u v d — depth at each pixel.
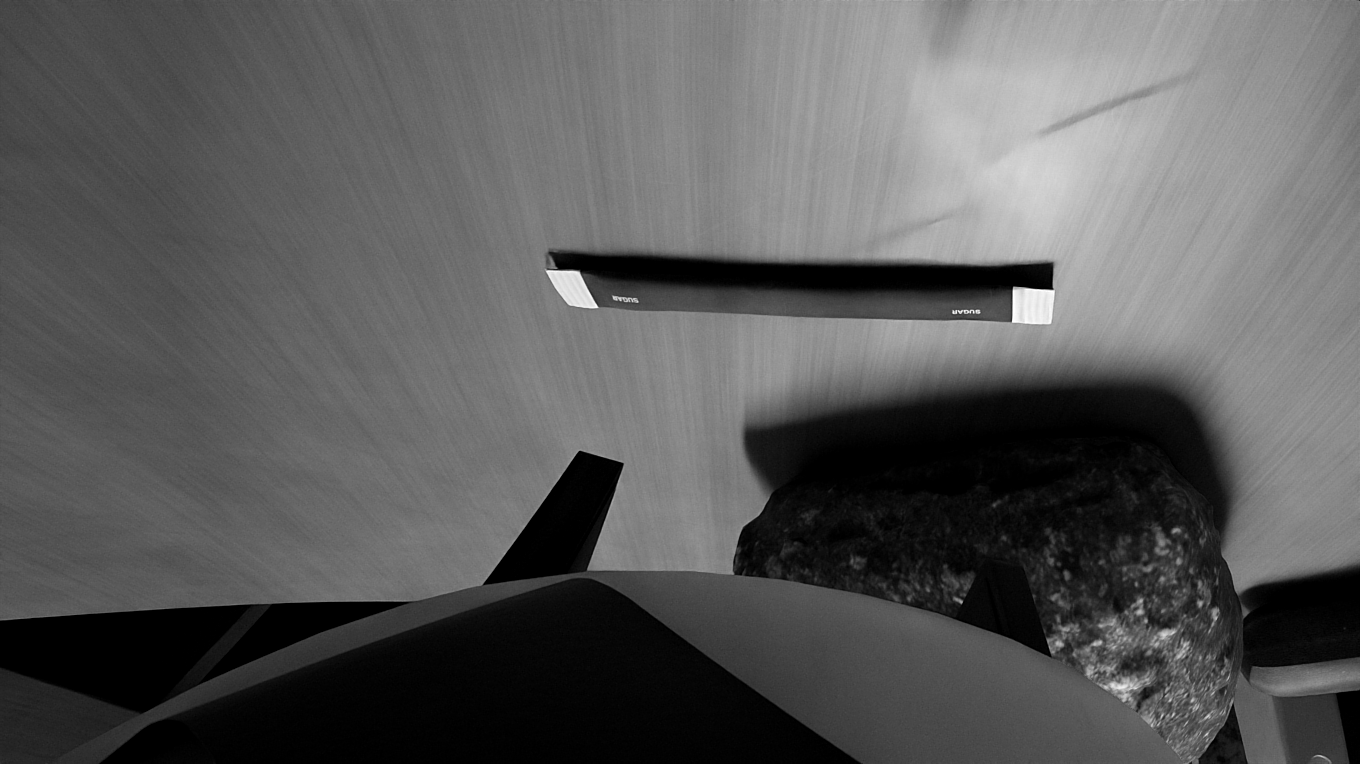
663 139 0.127
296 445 0.183
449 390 0.172
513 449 0.192
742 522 0.228
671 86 0.120
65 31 0.106
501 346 0.162
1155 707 0.169
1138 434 0.205
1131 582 0.165
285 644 0.850
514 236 0.140
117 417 0.169
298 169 0.125
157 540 0.210
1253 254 0.159
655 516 0.223
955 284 0.153
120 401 0.165
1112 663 0.163
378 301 0.149
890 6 0.115
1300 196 0.149
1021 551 0.165
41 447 0.174
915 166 0.136
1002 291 0.153
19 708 0.333
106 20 0.105
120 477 0.186
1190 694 0.177
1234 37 0.124
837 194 0.139
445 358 0.164
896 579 0.165
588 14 0.110
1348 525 0.263
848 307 0.151
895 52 0.120
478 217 0.136
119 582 0.224
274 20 0.106
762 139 0.129
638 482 0.208
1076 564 0.164
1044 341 0.173
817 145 0.131
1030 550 0.165
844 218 0.143
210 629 0.459
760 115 0.126
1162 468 0.185
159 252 0.135
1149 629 0.165
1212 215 0.151
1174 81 0.129
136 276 0.139
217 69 0.111
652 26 0.113
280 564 0.228
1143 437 0.206
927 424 0.194
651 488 0.211
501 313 0.155
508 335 0.160
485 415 0.181
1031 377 0.183
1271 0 0.119
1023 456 0.188
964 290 0.152
